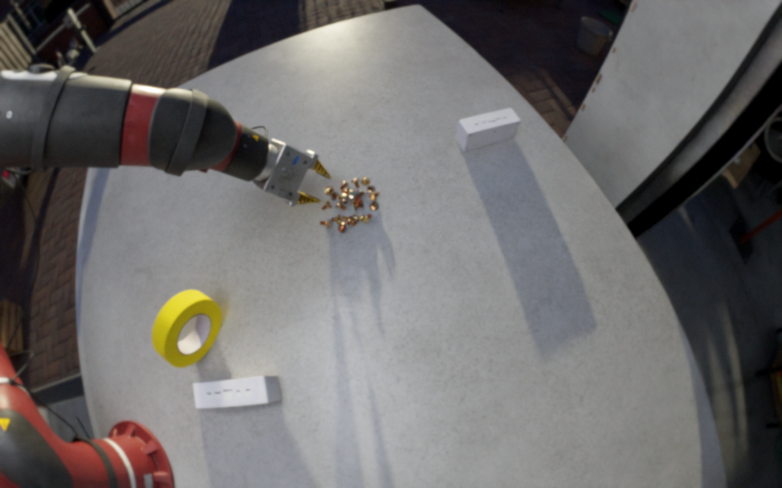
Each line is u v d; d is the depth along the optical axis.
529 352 0.486
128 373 0.477
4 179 1.220
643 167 0.561
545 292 0.529
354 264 0.567
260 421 0.452
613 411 0.425
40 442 0.159
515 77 1.950
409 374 0.483
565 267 0.546
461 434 0.437
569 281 0.534
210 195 0.647
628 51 0.464
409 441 0.436
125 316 0.530
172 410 0.452
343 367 0.491
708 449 0.335
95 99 0.175
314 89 0.776
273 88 0.791
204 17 2.736
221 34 2.457
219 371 0.488
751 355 1.007
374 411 0.459
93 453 0.268
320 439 0.441
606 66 0.541
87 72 2.720
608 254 0.552
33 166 0.151
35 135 0.136
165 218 0.628
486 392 0.464
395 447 0.433
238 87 0.808
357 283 0.552
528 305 0.521
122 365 0.484
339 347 0.506
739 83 0.282
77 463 0.210
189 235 0.606
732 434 0.825
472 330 0.509
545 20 2.361
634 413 0.416
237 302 0.542
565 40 2.209
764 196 1.292
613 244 0.560
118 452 0.329
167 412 0.450
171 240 0.603
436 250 0.572
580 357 0.474
